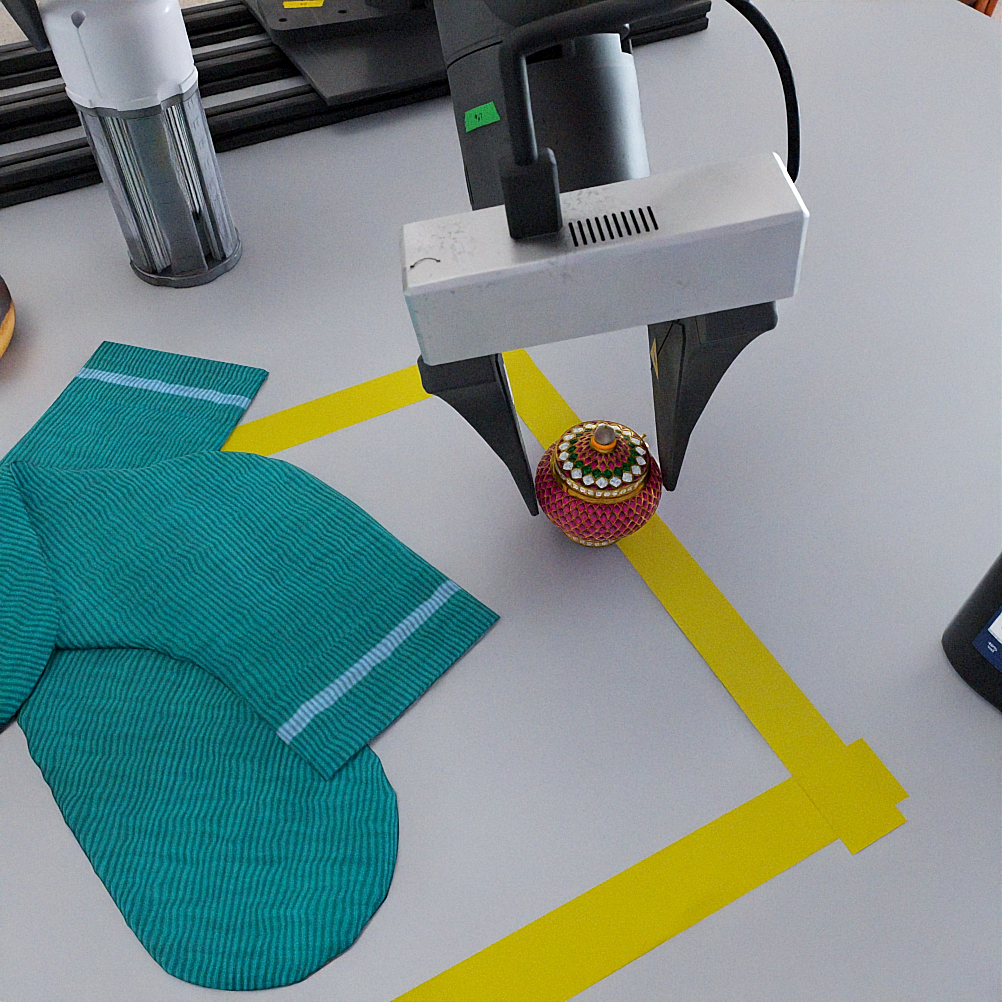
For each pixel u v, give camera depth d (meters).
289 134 0.577
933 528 0.380
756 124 0.589
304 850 0.292
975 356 0.448
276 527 0.375
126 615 0.344
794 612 0.354
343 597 0.353
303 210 0.525
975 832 0.300
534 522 0.381
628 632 0.348
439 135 0.578
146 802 0.302
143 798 0.303
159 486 0.385
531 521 0.381
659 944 0.278
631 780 0.311
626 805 0.305
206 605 0.346
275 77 0.620
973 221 0.521
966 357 0.448
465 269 0.200
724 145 0.572
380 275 0.487
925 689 0.333
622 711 0.327
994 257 0.500
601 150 0.262
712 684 0.334
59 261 0.493
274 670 0.330
